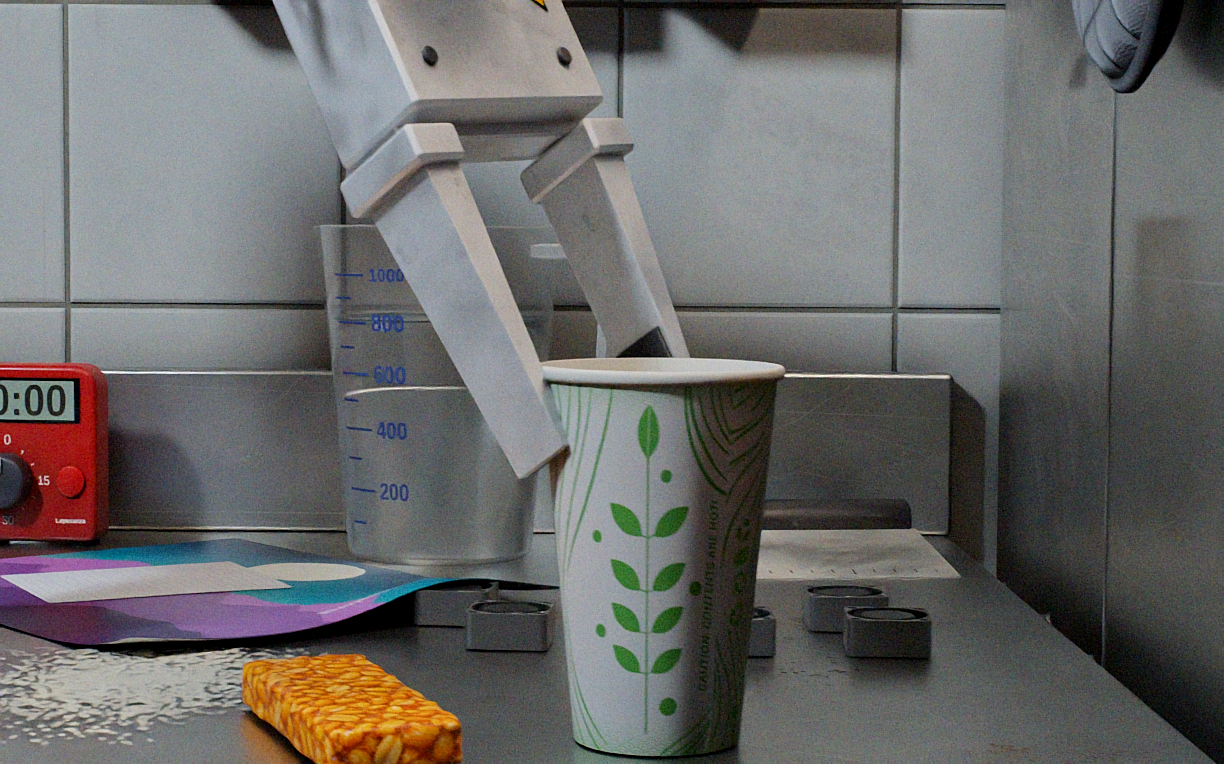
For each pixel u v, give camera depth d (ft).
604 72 4.148
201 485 4.123
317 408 4.114
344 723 2.290
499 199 4.162
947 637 3.102
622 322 2.619
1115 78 2.851
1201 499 2.720
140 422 4.116
